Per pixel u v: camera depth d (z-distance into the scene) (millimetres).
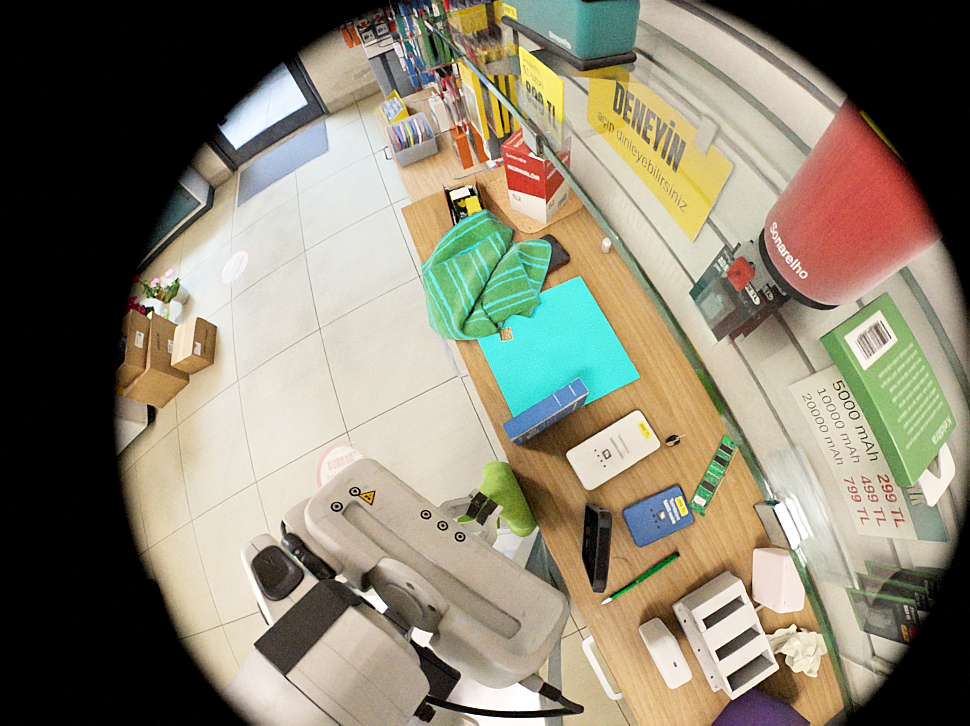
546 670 1189
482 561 222
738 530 475
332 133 1946
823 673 409
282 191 1825
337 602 140
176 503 1361
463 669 187
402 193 1739
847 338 148
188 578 1266
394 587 186
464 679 414
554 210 595
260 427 1445
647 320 555
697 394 524
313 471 1391
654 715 414
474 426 1419
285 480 1384
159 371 1297
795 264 145
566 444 512
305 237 1702
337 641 126
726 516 480
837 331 149
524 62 168
